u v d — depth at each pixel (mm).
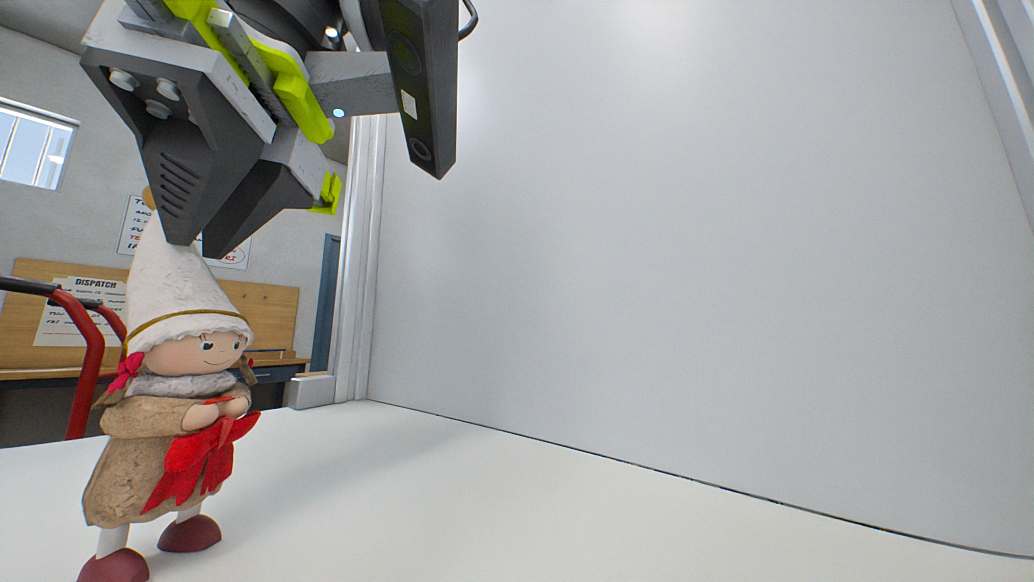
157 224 132
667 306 179
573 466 177
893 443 121
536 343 237
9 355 1601
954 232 118
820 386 135
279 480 169
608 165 217
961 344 114
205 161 126
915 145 128
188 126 128
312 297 2676
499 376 258
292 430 267
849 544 111
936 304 119
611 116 221
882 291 128
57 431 1691
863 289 131
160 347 108
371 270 434
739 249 160
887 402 123
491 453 198
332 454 205
